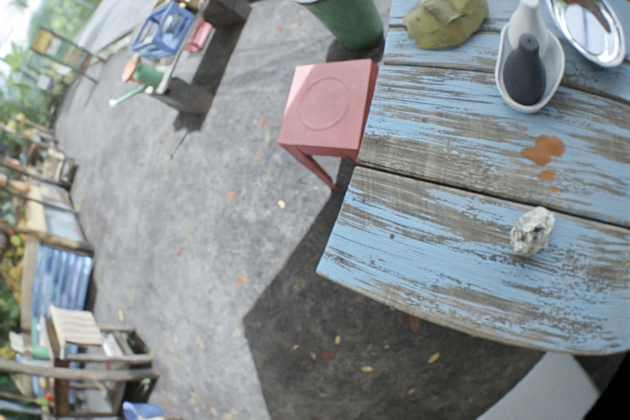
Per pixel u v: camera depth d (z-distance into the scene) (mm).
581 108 141
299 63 1510
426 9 294
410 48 336
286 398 867
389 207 297
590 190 117
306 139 763
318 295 1006
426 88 306
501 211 202
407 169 297
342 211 336
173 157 2049
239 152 1591
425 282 236
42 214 2688
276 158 1398
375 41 1205
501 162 217
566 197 143
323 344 899
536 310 127
